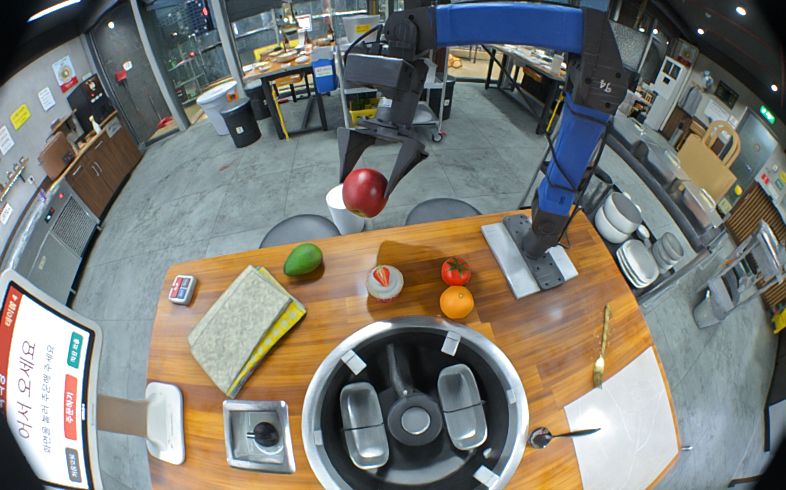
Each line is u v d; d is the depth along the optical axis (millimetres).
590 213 856
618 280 461
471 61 4197
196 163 2004
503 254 495
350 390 475
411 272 482
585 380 338
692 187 373
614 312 413
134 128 2248
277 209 1564
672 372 803
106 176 1553
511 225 530
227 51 1985
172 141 2461
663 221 1592
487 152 1986
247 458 267
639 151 542
